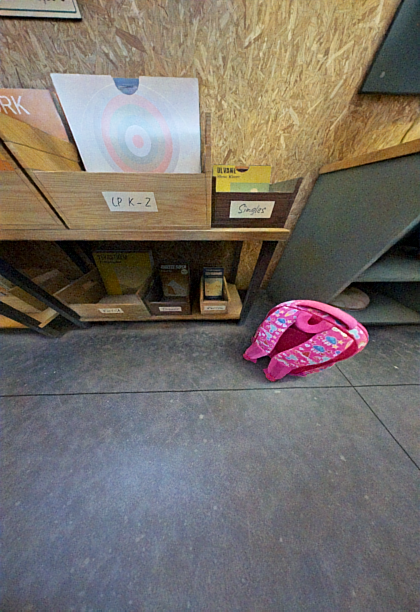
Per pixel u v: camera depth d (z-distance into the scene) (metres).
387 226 0.378
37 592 0.265
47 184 0.289
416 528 0.319
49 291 0.765
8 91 0.346
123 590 0.267
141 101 0.322
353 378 0.589
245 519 0.327
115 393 0.537
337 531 0.316
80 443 0.426
